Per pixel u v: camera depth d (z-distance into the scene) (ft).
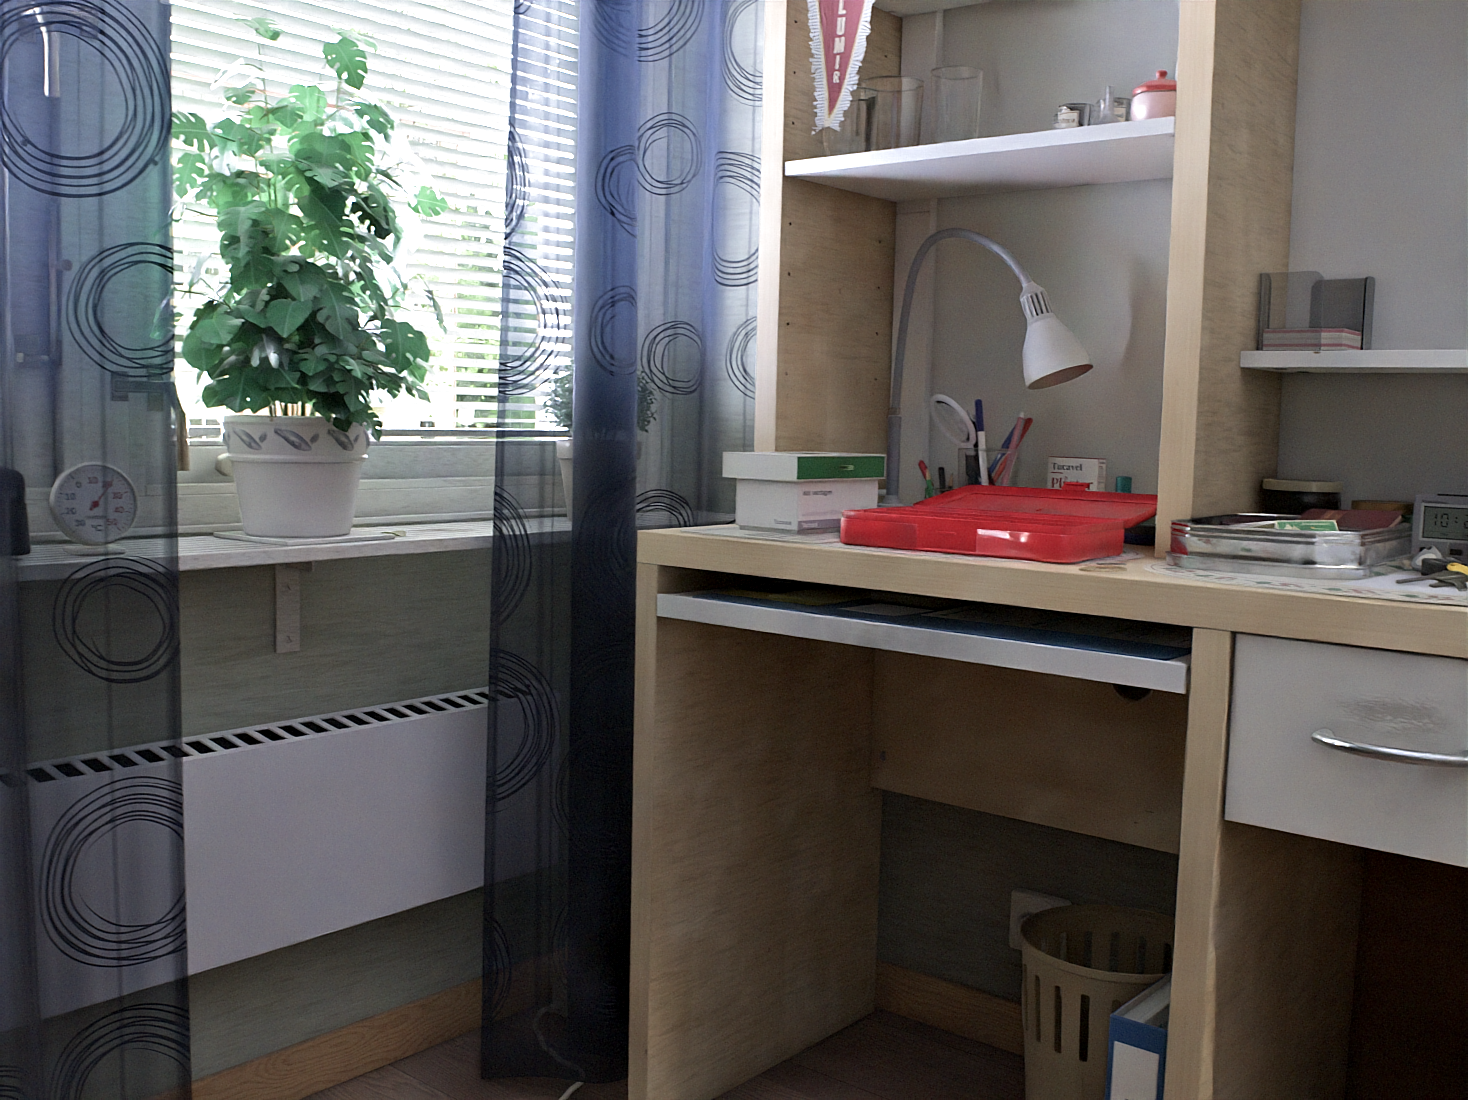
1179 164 4.769
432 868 5.993
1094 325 5.978
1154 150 5.108
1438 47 4.988
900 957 6.946
